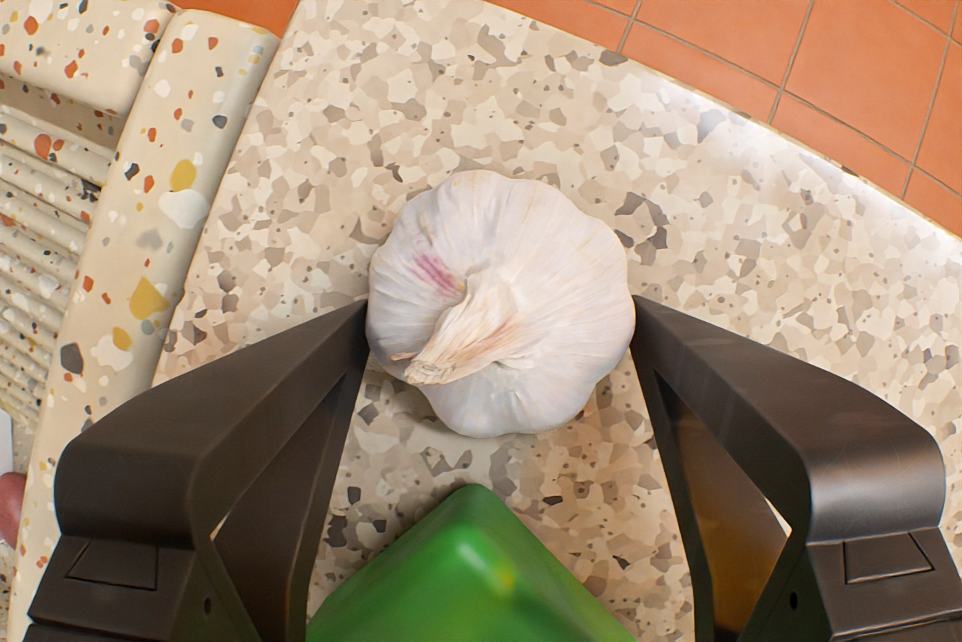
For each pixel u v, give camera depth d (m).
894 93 0.937
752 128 0.147
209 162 0.187
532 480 0.163
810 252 0.148
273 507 0.114
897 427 0.075
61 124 0.240
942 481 0.069
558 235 0.121
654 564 0.161
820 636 0.064
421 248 0.124
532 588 0.134
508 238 0.118
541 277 0.118
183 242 0.191
